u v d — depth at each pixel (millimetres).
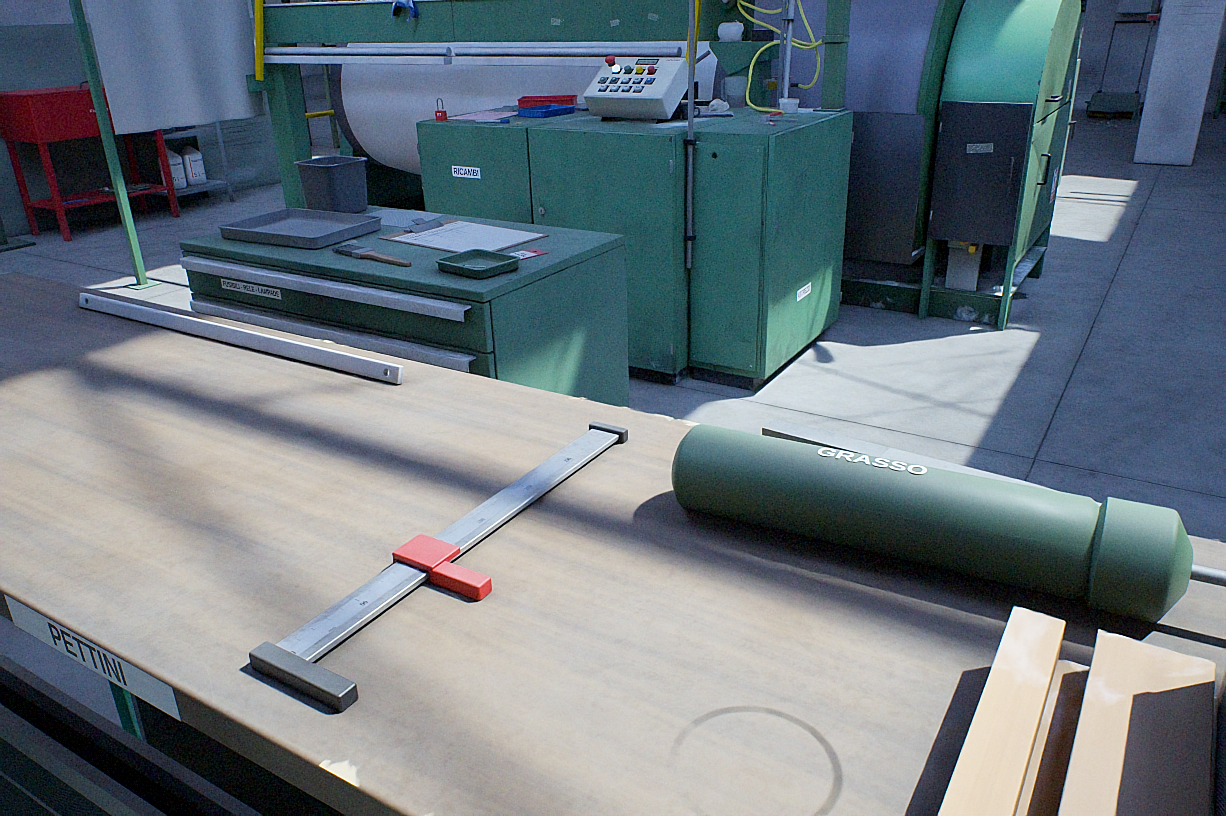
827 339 3889
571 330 1946
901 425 3091
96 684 1996
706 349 3402
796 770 396
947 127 3735
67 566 559
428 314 1731
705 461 567
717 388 3429
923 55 3615
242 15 5118
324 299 1915
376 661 470
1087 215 5903
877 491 520
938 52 3634
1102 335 3845
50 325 1001
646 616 498
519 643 480
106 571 553
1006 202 3717
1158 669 399
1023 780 355
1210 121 9871
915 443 2964
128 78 4659
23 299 1097
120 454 700
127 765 889
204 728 455
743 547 558
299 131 5385
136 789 903
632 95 3317
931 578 524
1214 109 10536
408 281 1765
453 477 652
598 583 528
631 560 549
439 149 3609
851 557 545
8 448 715
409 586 519
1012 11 3664
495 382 815
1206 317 4020
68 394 815
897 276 4734
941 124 3738
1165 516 467
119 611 515
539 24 4280
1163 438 2951
